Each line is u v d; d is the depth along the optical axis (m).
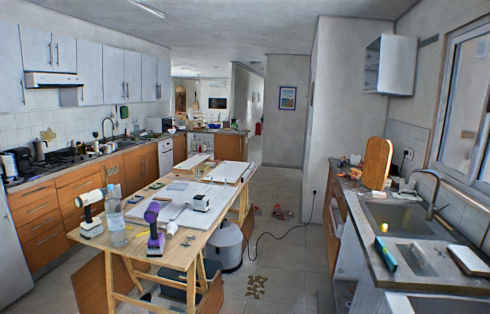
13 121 1.914
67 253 2.136
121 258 1.661
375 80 2.466
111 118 3.258
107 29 2.927
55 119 2.386
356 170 2.035
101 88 2.652
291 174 5.197
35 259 1.728
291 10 2.408
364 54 2.481
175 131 4.340
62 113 2.469
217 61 6.543
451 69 1.406
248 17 2.729
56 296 1.657
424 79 1.726
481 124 1.116
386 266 0.925
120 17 2.556
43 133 2.254
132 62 3.131
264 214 3.373
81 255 2.211
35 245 1.731
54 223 1.926
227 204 1.734
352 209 1.469
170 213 1.524
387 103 2.561
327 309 1.726
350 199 1.624
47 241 1.850
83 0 1.954
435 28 1.531
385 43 1.862
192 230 1.373
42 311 1.501
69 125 2.593
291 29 3.148
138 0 2.092
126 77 3.064
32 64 1.762
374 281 0.876
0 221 1.406
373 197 1.656
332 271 1.874
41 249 1.788
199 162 2.550
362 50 2.474
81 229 1.195
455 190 1.250
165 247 1.195
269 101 5.371
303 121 5.324
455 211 1.233
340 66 2.575
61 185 1.992
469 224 1.098
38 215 1.760
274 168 5.592
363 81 2.499
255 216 3.307
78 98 2.338
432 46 1.583
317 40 2.729
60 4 1.985
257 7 2.379
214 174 2.312
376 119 2.635
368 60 2.428
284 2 2.195
